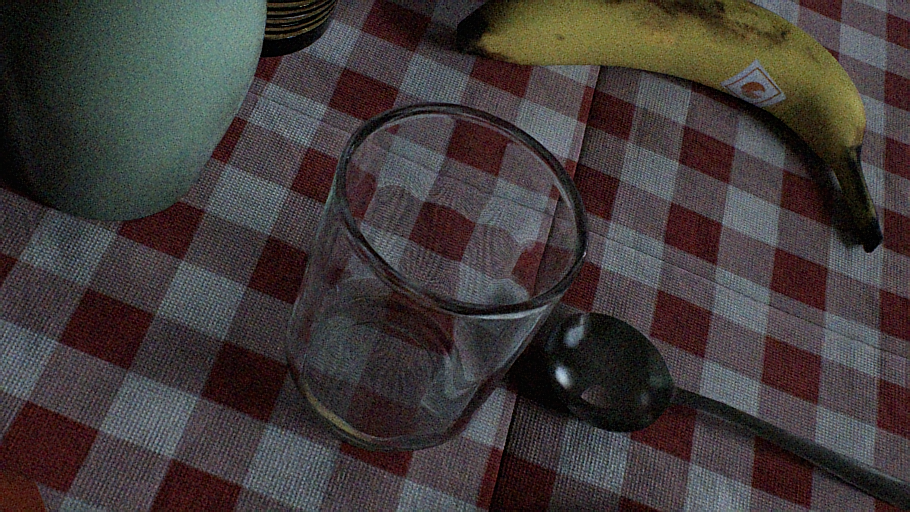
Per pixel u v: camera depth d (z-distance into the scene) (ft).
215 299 1.448
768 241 1.772
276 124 1.626
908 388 1.682
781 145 1.898
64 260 1.418
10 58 1.285
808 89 1.853
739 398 1.594
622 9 1.779
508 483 1.424
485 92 1.774
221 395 1.380
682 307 1.653
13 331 1.349
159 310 1.418
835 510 1.536
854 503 1.549
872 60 2.088
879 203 1.884
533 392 1.506
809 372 1.653
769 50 1.838
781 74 1.848
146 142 1.332
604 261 1.658
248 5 1.298
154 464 1.311
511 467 1.437
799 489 1.539
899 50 2.124
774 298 1.712
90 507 1.264
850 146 1.856
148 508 1.281
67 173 1.379
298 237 1.534
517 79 1.809
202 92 1.313
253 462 1.346
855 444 1.604
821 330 1.703
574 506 1.432
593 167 1.752
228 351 1.414
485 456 1.435
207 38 1.271
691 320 1.645
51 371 1.336
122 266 1.436
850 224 1.841
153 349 1.387
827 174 1.891
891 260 1.819
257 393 1.395
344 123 1.662
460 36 1.753
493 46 1.755
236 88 1.359
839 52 2.076
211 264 1.474
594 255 1.659
